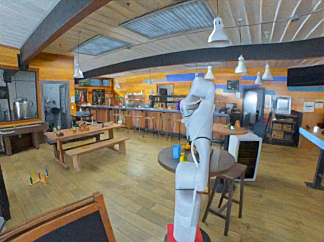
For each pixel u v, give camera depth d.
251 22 2.742
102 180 2.793
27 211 1.757
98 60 6.465
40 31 2.677
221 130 2.316
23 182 2.416
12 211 1.745
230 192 1.495
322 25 2.657
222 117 5.033
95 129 3.789
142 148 4.739
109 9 2.465
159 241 1.493
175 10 2.526
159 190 2.540
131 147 4.817
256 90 10.958
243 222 1.688
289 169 2.979
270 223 1.615
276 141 5.193
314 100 5.393
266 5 2.140
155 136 6.207
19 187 2.259
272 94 6.362
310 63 4.957
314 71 4.630
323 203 1.905
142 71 9.283
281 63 5.369
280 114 5.094
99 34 3.550
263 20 2.597
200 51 4.869
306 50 3.211
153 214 1.947
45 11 2.313
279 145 4.736
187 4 2.303
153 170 3.292
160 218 1.870
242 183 1.707
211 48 4.647
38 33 2.761
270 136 6.007
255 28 2.980
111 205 2.094
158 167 3.442
